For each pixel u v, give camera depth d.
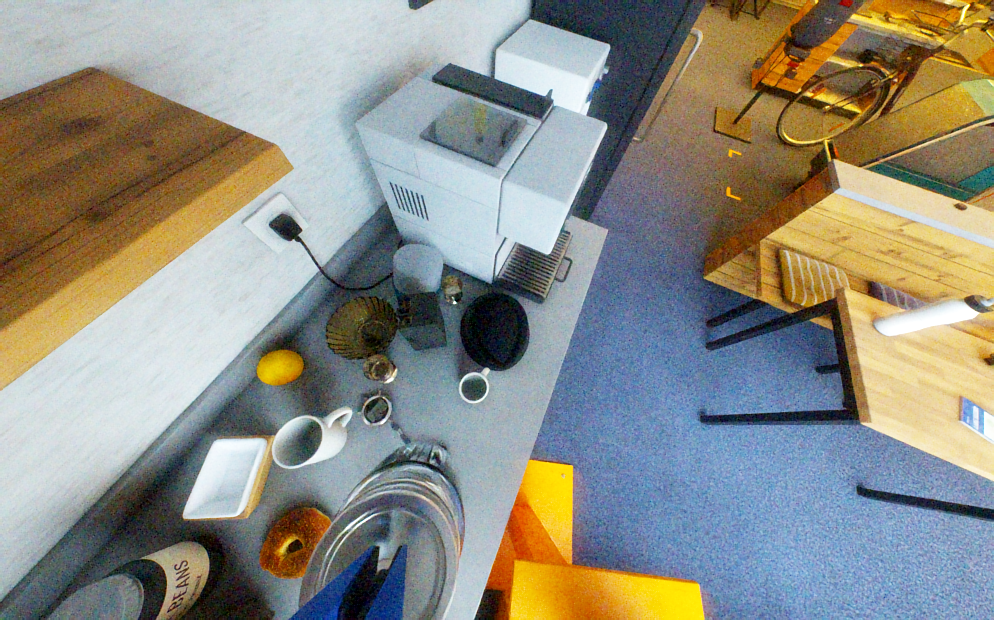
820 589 1.211
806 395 1.625
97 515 0.397
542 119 0.484
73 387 0.332
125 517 0.433
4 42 0.217
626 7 0.903
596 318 1.724
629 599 0.443
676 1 0.849
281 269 0.525
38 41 0.229
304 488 0.478
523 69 0.876
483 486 0.505
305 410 0.533
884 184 1.243
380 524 0.133
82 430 0.356
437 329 0.508
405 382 0.575
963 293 1.345
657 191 2.351
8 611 0.349
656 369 1.608
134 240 0.177
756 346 1.745
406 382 0.575
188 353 0.435
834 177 1.250
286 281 0.546
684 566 1.201
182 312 0.404
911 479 1.464
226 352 0.492
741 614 1.147
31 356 0.158
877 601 1.211
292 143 0.448
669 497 1.316
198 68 0.318
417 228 0.610
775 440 1.488
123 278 0.179
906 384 0.893
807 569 1.239
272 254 0.496
